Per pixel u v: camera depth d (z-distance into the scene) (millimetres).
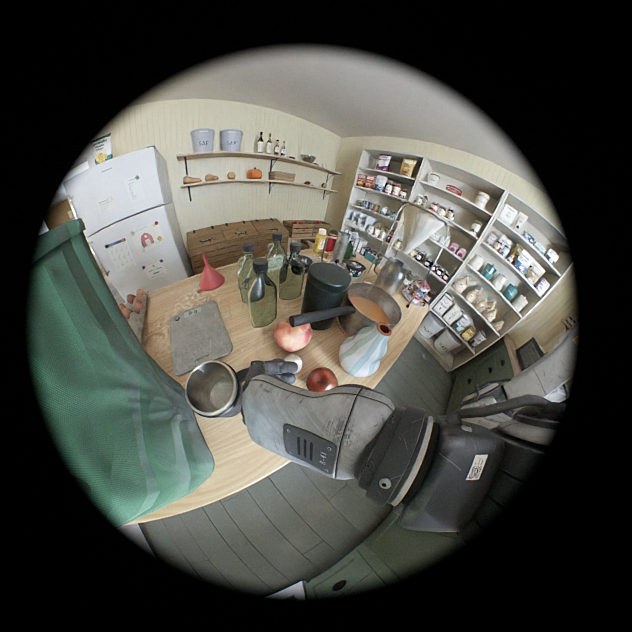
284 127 969
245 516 428
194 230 1408
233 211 1618
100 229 365
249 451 203
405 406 1086
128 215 483
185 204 1157
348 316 381
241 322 402
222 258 1618
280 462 199
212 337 334
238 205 1594
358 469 52
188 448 113
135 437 51
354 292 462
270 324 412
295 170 1579
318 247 763
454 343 1241
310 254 776
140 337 279
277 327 329
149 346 290
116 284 686
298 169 1585
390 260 532
